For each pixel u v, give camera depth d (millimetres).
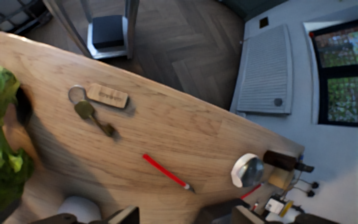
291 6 795
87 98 126
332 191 244
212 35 1315
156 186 162
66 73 112
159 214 163
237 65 1481
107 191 132
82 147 122
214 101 1325
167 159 169
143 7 973
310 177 433
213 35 1322
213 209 184
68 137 114
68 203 85
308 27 698
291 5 792
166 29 1086
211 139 199
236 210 61
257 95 1027
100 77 131
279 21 992
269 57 997
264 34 1096
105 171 133
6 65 58
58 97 109
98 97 128
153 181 160
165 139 167
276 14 1035
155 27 1040
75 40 439
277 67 886
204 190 199
